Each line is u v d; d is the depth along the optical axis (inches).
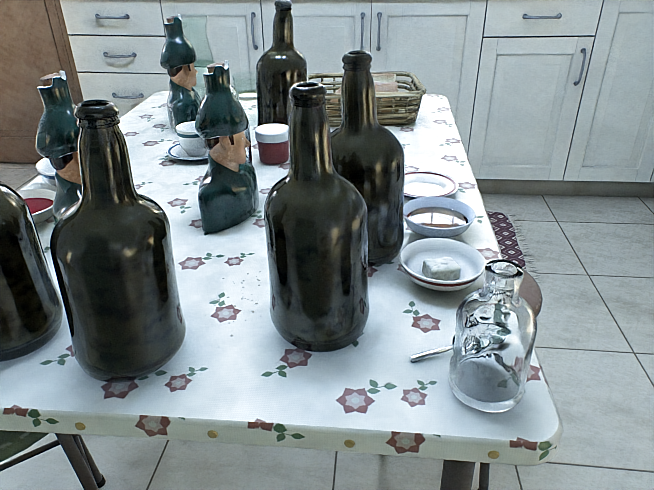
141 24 93.68
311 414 19.34
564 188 103.30
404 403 19.73
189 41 44.66
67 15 94.23
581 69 88.81
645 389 61.04
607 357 65.47
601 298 75.67
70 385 20.78
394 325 23.56
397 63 92.65
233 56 94.74
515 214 97.65
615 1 85.31
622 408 58.70
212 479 51.71
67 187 28.37
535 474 51.79
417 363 21.51
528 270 81.38
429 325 23.53
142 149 42.78
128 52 96.17
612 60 89.54
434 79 93.33
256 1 90.10
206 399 20.03
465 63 91.58
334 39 91.78
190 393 20.30
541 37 88.65
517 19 87.70
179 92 45.33
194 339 22.95
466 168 38.60
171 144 43.70
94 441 55.81
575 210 98.62
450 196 34.68
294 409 19.55
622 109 92.88
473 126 96.51
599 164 97.99
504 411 19.37
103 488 51.18
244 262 28.17
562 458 53.31
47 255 29.05
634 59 89.03
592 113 93.58
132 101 100.38
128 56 95.11
